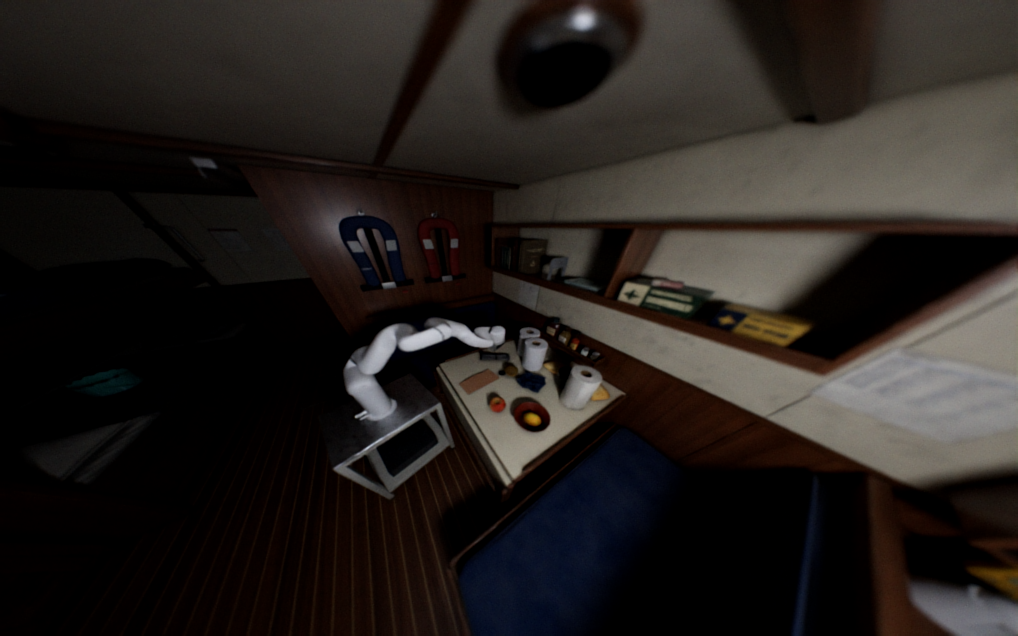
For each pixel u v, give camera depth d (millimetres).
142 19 219
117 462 849
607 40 216
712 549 585
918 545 444
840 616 338
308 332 2448
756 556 474
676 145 540
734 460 705
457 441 1334
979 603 334
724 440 708
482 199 1257
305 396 1672
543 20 206
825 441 522
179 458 1054
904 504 460
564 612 536
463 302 1600
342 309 1201
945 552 410
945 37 231
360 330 1333
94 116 419
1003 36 229
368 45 248
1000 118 287
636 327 823
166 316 1779
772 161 444
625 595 561
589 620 525
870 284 403
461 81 308
